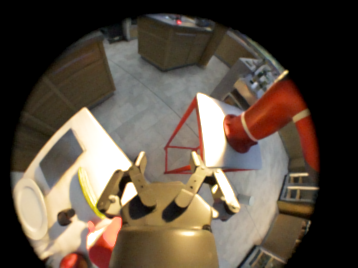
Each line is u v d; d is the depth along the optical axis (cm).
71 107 81.4
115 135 118.3
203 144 34.2
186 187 8.6
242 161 36.7
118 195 10.2
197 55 133.9
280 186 187.3
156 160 125.1
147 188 8.7
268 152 182.4
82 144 26.8
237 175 148.6
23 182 18.3
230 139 35.2
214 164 33.4
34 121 51.6
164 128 131.6
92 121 29.0
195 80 157.2
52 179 21.7
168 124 133.3
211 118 35.6
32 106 41.0
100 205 7.4
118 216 8.0
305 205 98.3
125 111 123.9
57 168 22.5
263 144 179.7
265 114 19.1
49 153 22.1
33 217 18.7
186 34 74.4
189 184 8.9
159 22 58.4
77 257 19.2
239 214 143.0
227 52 162.6
